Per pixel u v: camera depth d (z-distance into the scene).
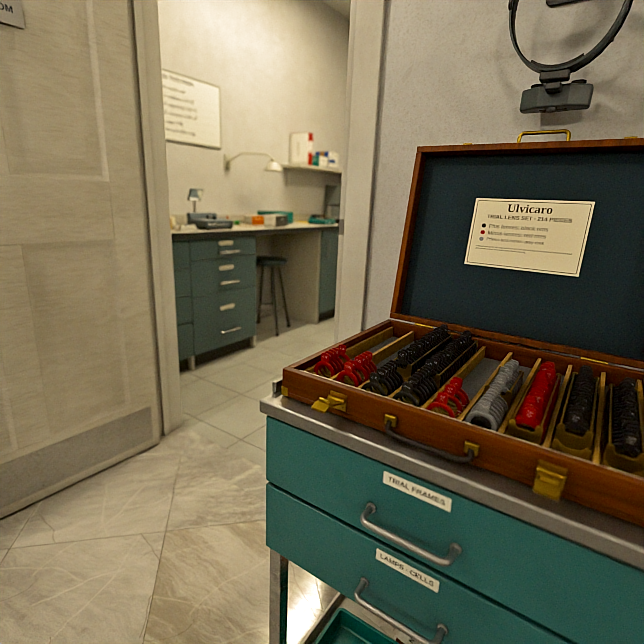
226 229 2.705
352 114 1.002
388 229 1.027
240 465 1.723
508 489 0.441
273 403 0.606
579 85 0.706
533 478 0.441
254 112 3.361
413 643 0.898
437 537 0.494
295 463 0.606
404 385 0.544
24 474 1.416
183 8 2.698
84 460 1.578
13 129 1.217
